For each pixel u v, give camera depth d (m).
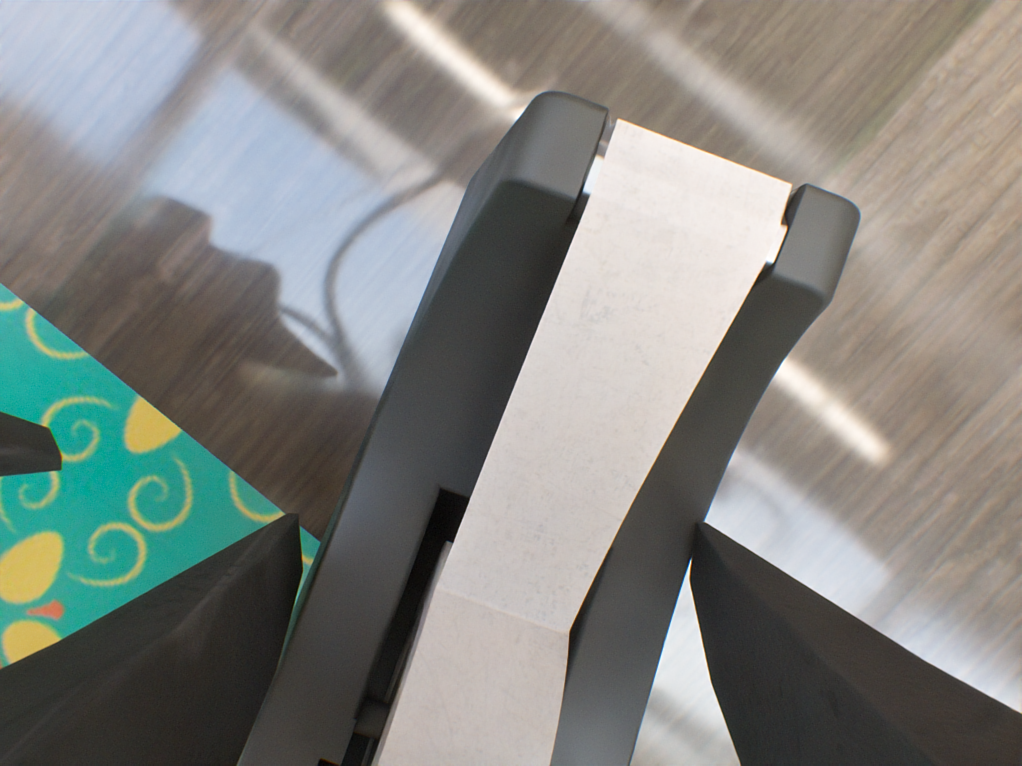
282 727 0.100
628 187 0.072
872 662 0.070
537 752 0.085
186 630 0.075
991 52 0.136
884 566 0.144
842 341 0.140
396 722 0.083
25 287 0.137
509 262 0.087
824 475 0.142
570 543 0.092
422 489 0.106
